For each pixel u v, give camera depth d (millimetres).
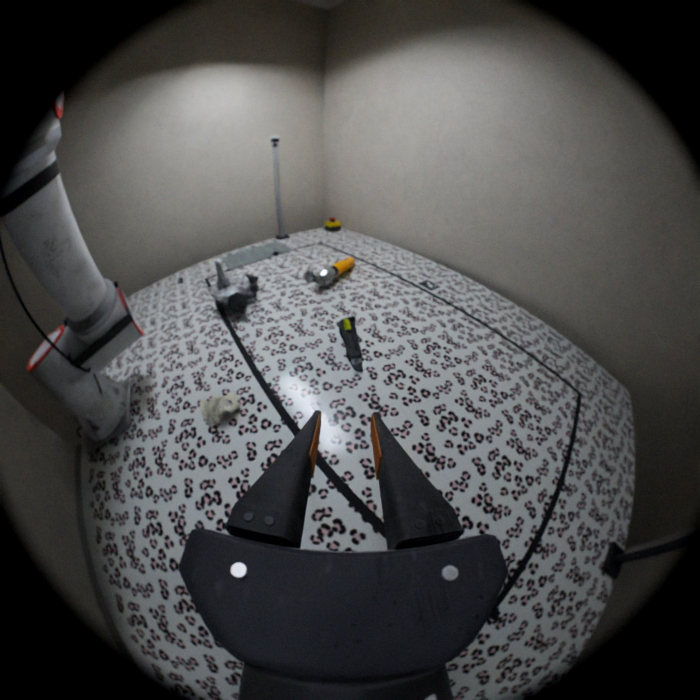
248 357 424
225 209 903
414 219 865
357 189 1006
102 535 104
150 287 691
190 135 512
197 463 256
